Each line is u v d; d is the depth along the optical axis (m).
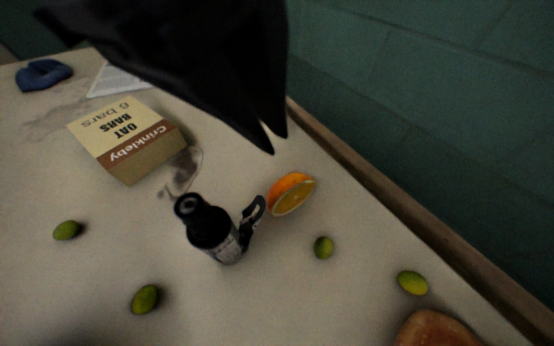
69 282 0.216
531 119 0.359
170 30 0.055
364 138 0.734
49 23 0.084
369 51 0.568
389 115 0.603
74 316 0.197
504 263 0.507
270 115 0.125
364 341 0.180
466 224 0.547
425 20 0.427
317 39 0.718
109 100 0.445
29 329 0.192
